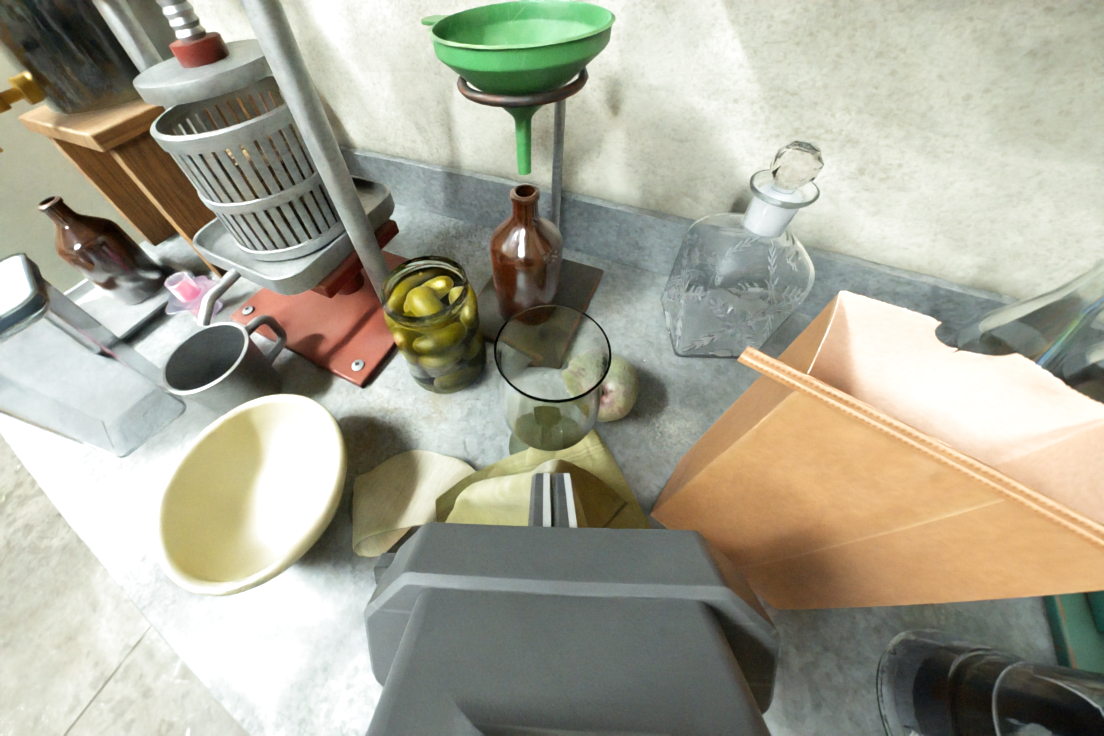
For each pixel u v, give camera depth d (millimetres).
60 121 434
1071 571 110
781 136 348
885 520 151
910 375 182
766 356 143
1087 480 124
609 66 376
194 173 311
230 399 381
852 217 365
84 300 574
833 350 195
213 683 273
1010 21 229
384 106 551
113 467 394
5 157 620
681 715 70
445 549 116
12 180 637
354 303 509
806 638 264
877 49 274
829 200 365
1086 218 274
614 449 368
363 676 272
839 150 332
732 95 344
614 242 512
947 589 151
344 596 306
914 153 306
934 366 172
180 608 307
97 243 485
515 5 290
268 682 273
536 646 86
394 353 464
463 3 396
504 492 250
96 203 757
